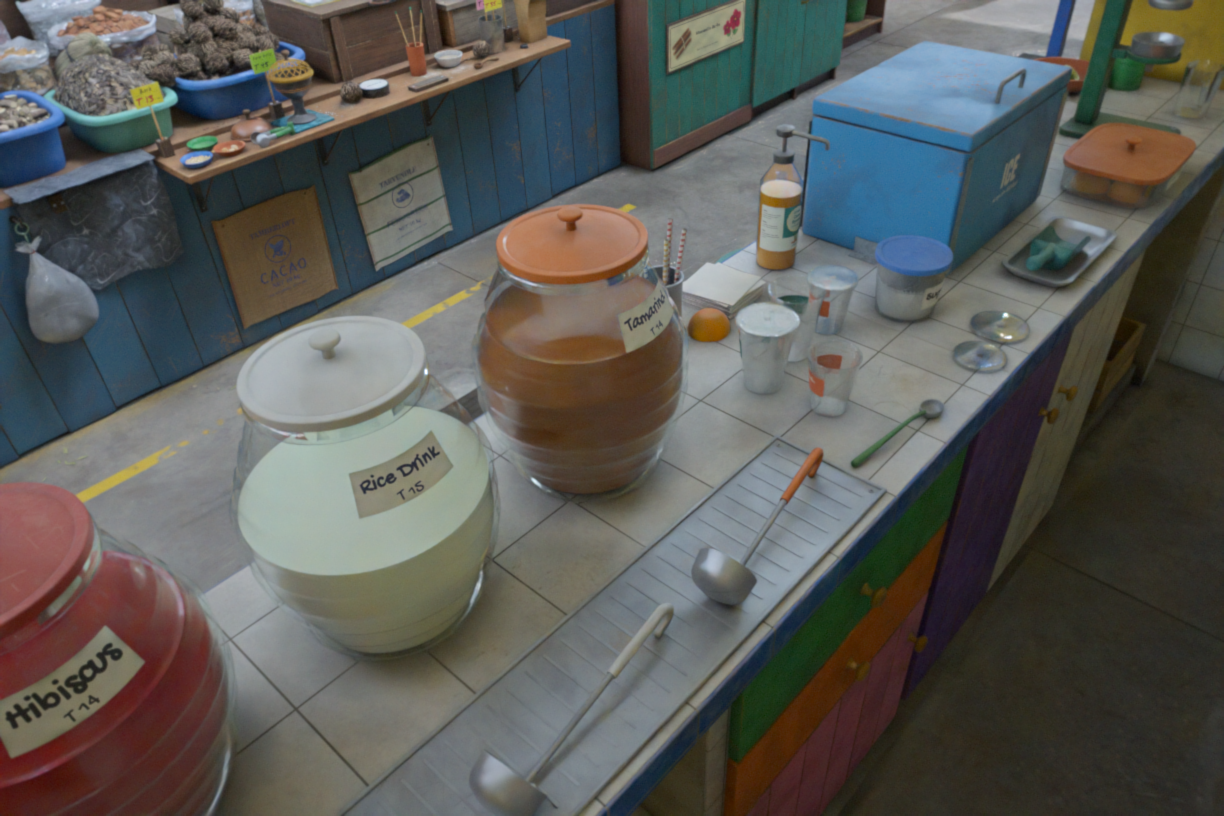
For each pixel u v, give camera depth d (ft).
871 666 5.141
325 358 3.008
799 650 3.966
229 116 9.756
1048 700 6.658
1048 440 6.421
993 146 5.305
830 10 16.196
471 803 3.054
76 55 9.491
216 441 9.487
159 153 9.205
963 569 5.998
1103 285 5.625
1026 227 6.090
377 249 11.664
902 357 4.980
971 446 4.896
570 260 3.524
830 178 5.780
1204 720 6.476
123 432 9.678
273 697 3.431
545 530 4.060
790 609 3.653
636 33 13.249
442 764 3.171
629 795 3.124
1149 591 7.403
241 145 9.200
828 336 5.173
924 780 6.215
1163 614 7.217
